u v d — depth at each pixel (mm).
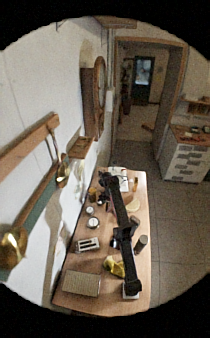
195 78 1752
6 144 295
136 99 6527
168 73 2310
